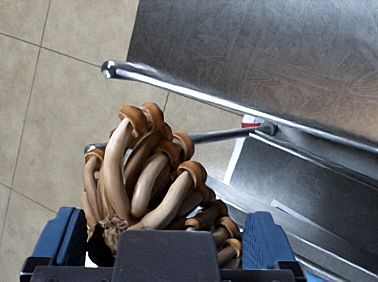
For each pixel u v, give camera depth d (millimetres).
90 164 264
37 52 1764
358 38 464
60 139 1746
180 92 510
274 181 1131
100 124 1661
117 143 211
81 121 1697
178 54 553
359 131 471
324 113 485
